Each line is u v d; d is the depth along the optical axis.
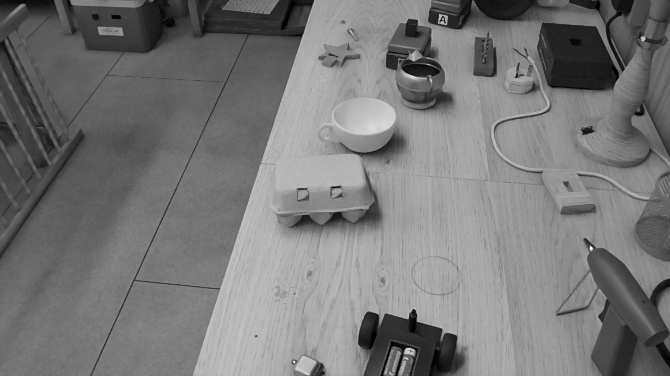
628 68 0.888
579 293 0.756
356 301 0.747
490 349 0.695
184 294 1.862
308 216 0.857
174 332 1.756
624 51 1.204
